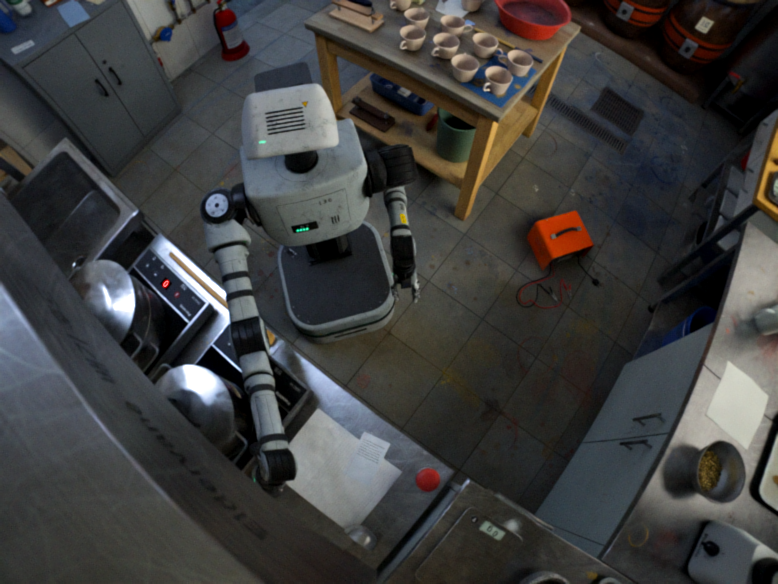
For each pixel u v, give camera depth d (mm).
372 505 1070
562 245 1953
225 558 131
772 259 1184
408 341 1959
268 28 2689
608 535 990
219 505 171
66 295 252
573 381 1897
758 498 927
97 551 114
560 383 1894
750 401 1020
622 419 1464
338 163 1008
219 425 906
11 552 106
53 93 1602
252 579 129
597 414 1843
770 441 979
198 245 2110
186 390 924
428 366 1921
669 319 1850
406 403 1866
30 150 1915
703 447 981
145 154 2316
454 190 2222
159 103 2218
